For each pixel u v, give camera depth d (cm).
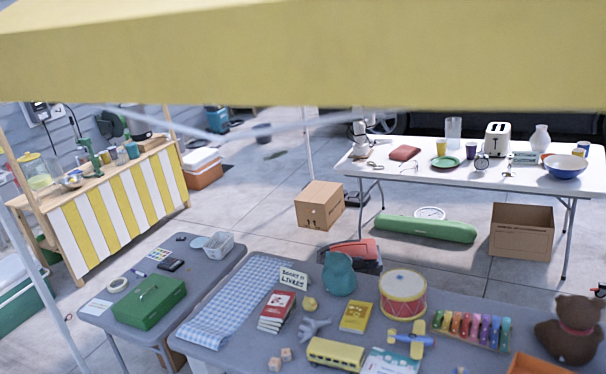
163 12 98.8
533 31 66.0
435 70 75.1
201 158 514.2
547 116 460.9
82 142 375.2
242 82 96.0
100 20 109.3
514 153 306.1
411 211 410.3
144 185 422.8
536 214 339.2
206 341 193.0
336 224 408.9
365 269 273.8
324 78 86.5
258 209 457.2
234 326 201.8
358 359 164.5
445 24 71.2
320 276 226.8
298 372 174.6
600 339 156.8
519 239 321.0
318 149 582.7
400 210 414.8
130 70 111.1
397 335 176.9
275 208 453.8
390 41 76.6
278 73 90.6
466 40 70.8
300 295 215.8
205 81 101.6
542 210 335.8
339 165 347.7
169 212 455.4
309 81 88.3
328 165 531.7
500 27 67.8
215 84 100.4
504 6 66.3
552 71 67.3
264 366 179.7
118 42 108.8
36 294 352.3
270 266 239.5
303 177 511.4
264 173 537.8
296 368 176.5
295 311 206.1
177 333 201.7
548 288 296.8
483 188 296.0
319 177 505.2
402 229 376.2
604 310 273.1
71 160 526.4
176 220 461.3
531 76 69.0
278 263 241.0
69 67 122.8
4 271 341.5
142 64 108.1
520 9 65.5
